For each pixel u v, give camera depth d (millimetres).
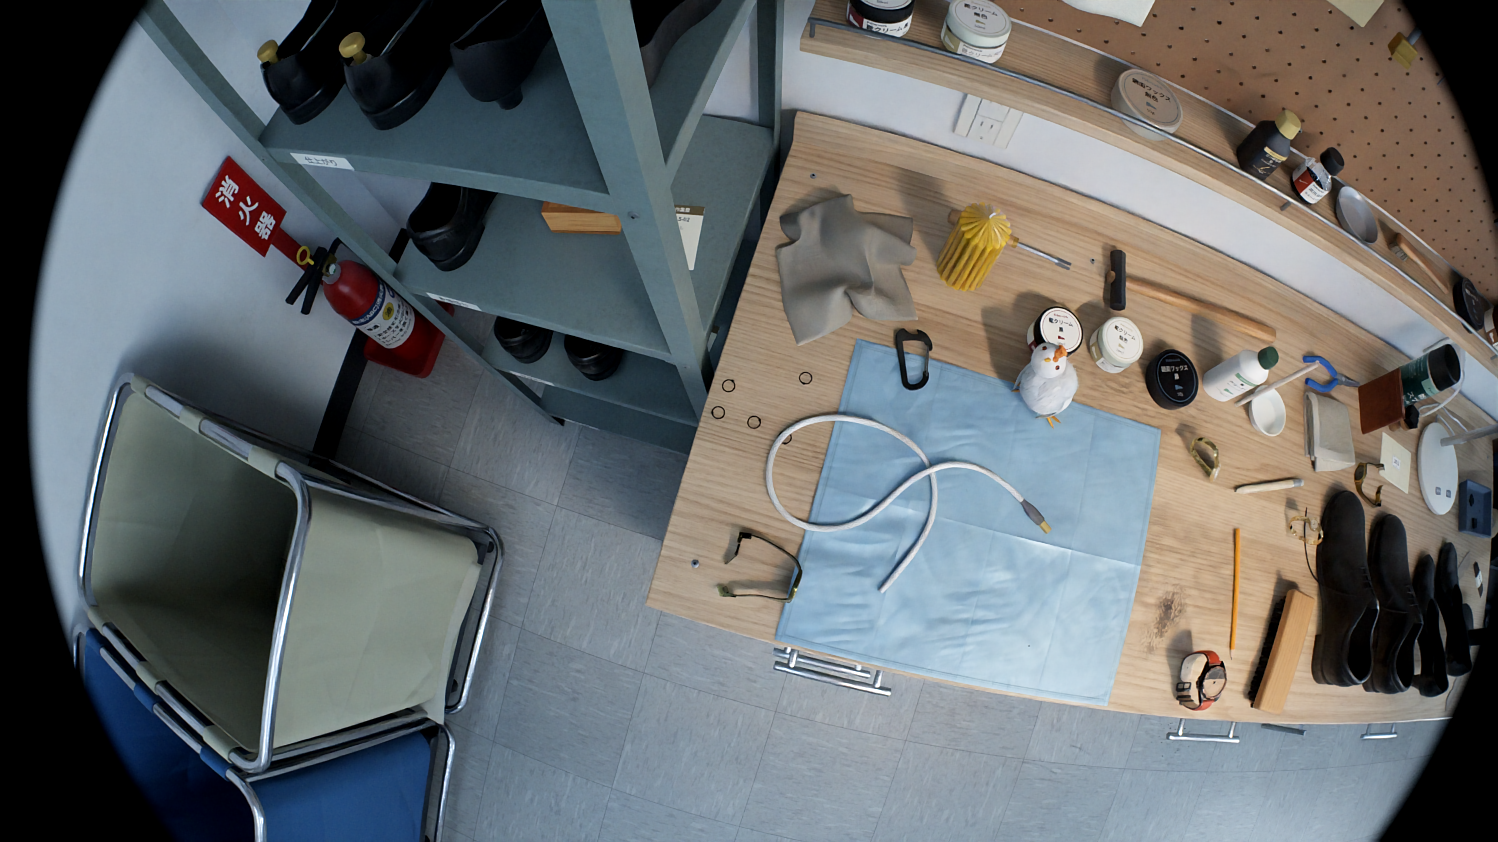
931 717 1452
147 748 777
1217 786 1364
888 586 729
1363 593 631
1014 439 778
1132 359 762
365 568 908
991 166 826
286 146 488
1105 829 1353
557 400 1513
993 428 782
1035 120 739
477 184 490
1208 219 772
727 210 854
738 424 783
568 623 1502
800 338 809
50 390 584
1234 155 566
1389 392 717
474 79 420
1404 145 436
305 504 710
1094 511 756
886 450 774
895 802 1396
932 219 855
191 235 898
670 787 1403
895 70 589
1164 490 764
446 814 1353
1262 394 731
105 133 577
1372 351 794
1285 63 454
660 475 1597
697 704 1459
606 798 1390
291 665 716
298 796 727
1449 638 633
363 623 918
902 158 853
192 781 902
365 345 1622
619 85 333
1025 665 709
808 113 843
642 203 457
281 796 684
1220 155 564
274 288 1210
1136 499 759
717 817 1384
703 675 1478
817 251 835
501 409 1634
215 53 775
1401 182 484
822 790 1405
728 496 762
